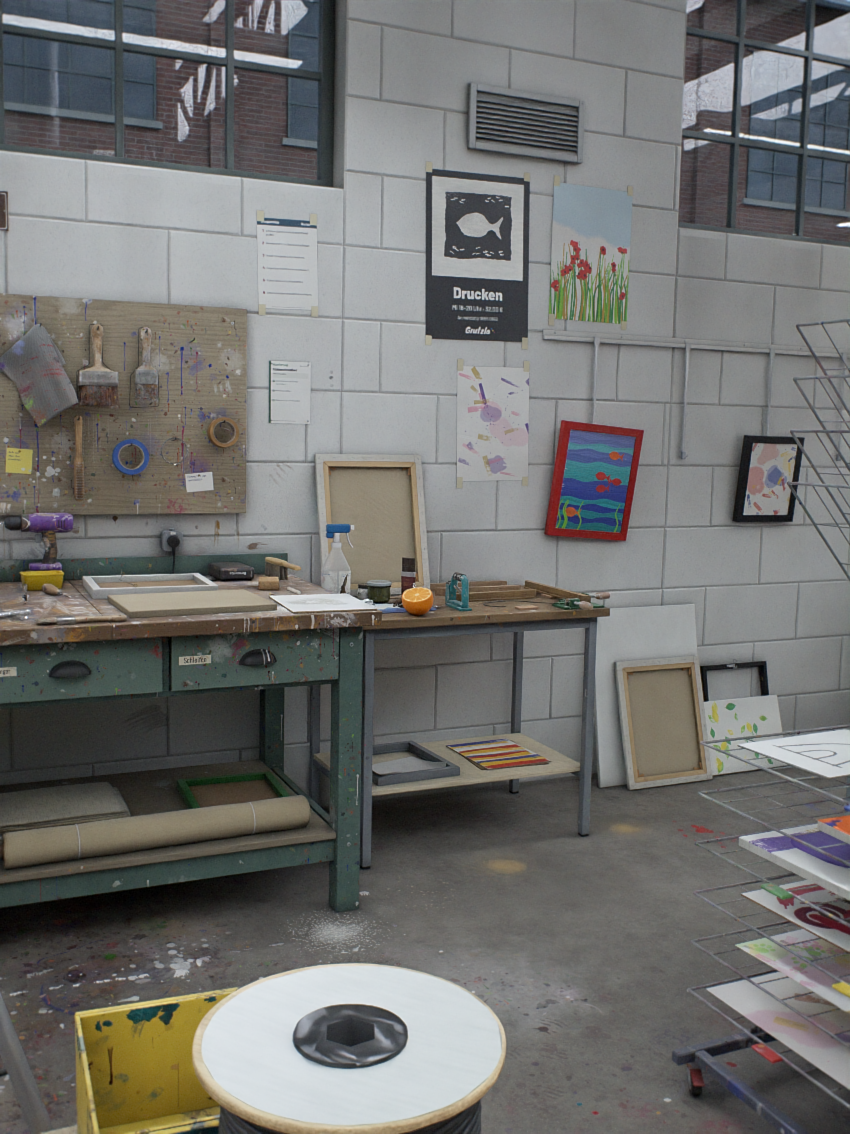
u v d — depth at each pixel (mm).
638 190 4394
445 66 4013
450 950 3046
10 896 2903
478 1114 595
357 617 3132
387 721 4202
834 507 4981
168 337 3687
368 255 3973
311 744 4018
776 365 4763
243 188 3769
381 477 4063
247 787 3600
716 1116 2323
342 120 3910
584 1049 2568
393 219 3997
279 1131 543
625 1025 2676
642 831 3995
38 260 3532
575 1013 2727
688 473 4639
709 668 4758
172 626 2923
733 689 4861
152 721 3840
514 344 4247
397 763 3918
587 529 4438
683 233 4501
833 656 5075
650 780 4488
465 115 4065
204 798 3484
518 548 4350
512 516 4323
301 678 3140
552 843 3859
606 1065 2504
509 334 4231
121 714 3794
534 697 4454
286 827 3237
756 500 4757
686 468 4632
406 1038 598
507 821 4069
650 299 4471
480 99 4062
